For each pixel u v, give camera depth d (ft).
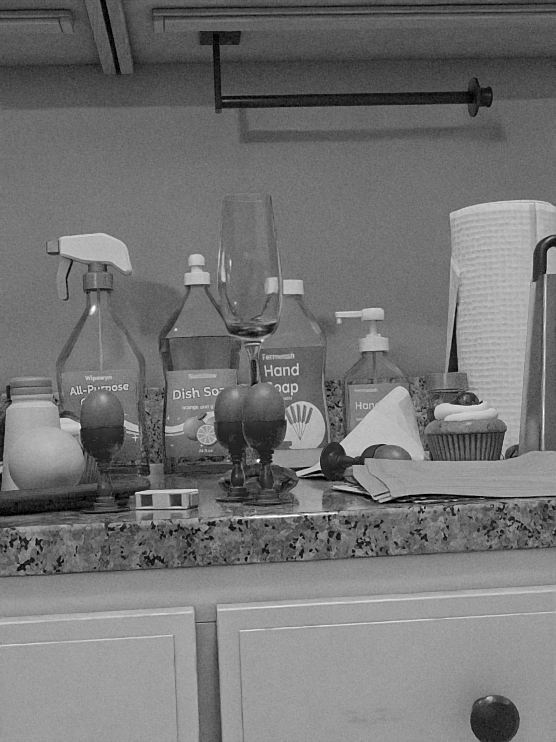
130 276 4.409
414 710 2.261
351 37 4.229
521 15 3.953
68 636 2.214
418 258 4.509
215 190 4.451
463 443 3.124
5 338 4.359
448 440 3.149
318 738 2.243
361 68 4.520
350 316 3.908
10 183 4.384
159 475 3.924
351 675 2.254
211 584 2.307
